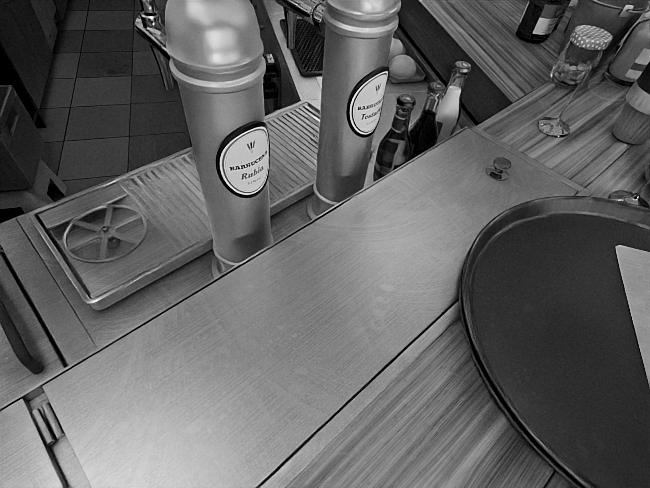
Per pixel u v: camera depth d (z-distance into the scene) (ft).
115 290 1.883
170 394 1.316
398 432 1.298
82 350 1.799
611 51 2.862
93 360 1.369
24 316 1.899
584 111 2.571
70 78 8.200
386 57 1.662
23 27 7.056
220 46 1.147
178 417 1.275
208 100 1.264
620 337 1.505
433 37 3.356
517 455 1.284
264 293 1.574
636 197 1.992
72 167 6.642
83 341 1.825
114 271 1.954
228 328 1.472
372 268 1.687
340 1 1.479
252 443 1.242
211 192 1.584
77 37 9.206
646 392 1.384
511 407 1.245
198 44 1.139
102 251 1.998
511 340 1.460
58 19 9.065
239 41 1.165
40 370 1.740
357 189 2.169
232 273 1.622
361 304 1.574
